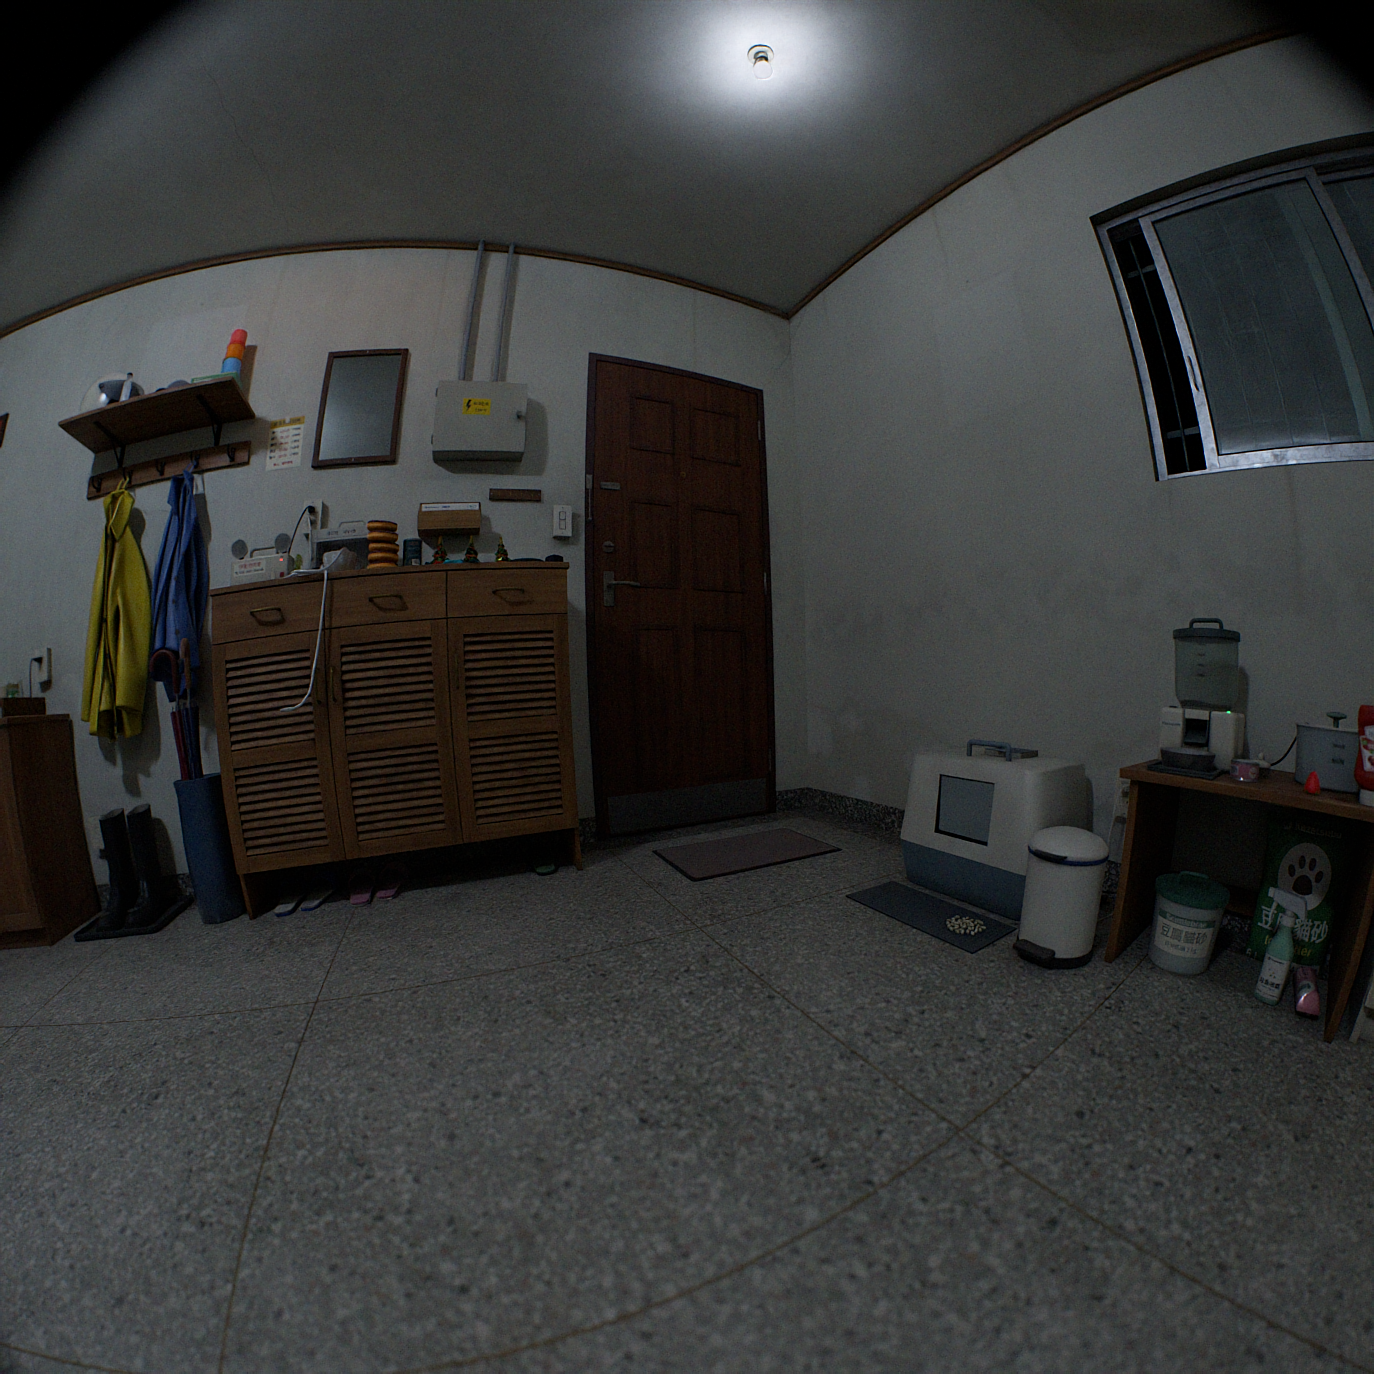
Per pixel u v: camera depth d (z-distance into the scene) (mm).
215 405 1022
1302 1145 363
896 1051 807
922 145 1006
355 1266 371
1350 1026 499
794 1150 617
